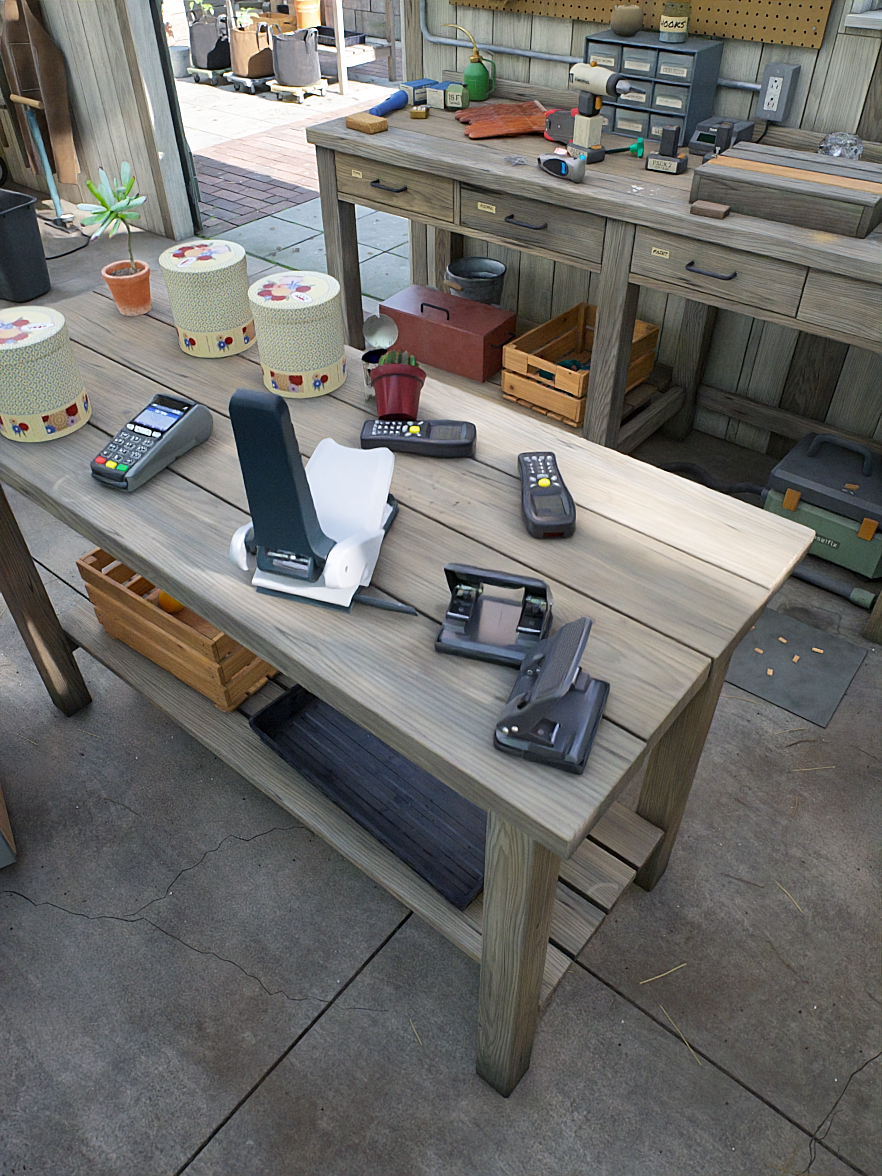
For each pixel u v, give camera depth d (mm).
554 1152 1321
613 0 2297
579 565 1058
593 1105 1368
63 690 1921
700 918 1597
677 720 1326
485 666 935
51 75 3985
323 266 3933
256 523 920
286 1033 1455
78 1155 1326
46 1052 1437
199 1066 1418
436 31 2706
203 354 1472
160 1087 1395
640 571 1048
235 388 1396
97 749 1904
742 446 2778
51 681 1889
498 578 886
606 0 2309
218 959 1550
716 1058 1417
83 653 2123
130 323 1581
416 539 1100
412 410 1259
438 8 2661
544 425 1301
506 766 836
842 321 1770
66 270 3929
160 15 3654
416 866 1374
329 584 932
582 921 1366
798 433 2566
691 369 2636
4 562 1671
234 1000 1496
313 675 938
